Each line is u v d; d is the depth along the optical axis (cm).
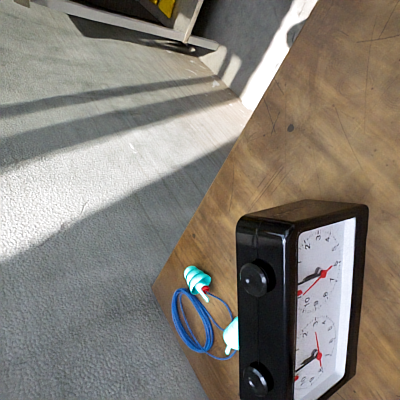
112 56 111.7
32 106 71.5
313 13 22.1
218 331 37.6
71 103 79.1
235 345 31.3
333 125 22.4
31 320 39.7
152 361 42.8
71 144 67.8
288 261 16.7
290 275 16.9
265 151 27.7
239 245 19.3
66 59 95.3
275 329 18.0
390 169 19.8
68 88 83.7
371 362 22.7
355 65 20.4
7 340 36.9
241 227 19.0
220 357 38.1
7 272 42.7
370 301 22.2
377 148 20.3
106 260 51.1
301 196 25.5
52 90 79.7
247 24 128.2
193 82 127.4
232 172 31.5
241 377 21.1
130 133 80.8
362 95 20.4
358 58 20.2
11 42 88.5
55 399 34.9
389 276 20.8
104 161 68.5
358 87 20.6
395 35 18.4
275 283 17.4
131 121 85.2
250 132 28.8
